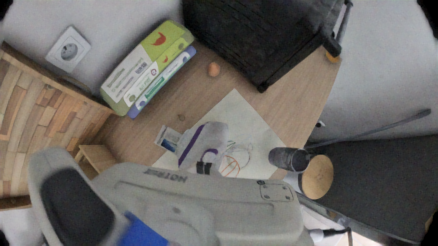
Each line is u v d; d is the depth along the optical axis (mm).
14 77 93
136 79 311
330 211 711
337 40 210
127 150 421
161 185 125
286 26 207
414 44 177
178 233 91
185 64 471
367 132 641
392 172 446
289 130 485
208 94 468
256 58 335
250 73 406
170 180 134
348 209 600
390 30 255
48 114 204
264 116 480
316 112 508
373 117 625
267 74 352
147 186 121
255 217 93
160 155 431
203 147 274
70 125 282
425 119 267
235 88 480
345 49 514
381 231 324
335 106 852
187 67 470
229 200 112
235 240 78
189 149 435
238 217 93
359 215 506
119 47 316
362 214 492
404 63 277
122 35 295
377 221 378
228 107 470
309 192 784
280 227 81
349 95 691
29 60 110
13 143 127
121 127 426
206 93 467
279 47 255
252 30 266
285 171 468
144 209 92
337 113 881
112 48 297
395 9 170
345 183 746
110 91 301
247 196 116
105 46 273
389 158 509
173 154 436
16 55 75
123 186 118
